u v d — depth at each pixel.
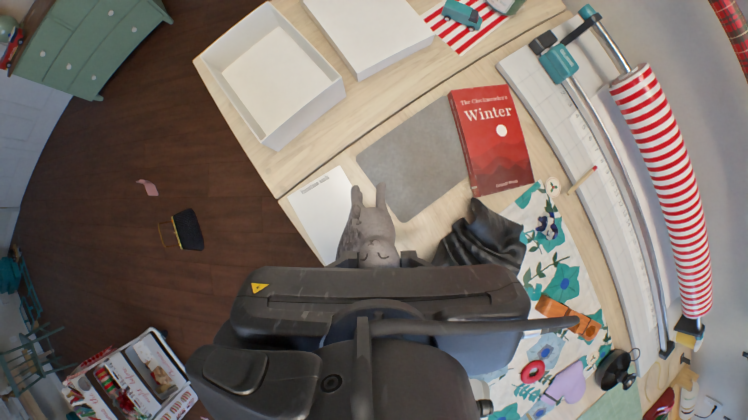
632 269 0.408
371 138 0.428
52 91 1.083
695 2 0.151
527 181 0.403
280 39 0.425
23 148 1.082
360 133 0.428
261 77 0.426
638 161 0.398
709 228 0.334
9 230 1.271
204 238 1.333
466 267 0.194
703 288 0.286
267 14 0.378
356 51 0.393
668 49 0.270
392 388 0.075
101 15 0.815
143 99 1.323
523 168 0.403
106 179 1.330
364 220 0.270
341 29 0.392
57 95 1.154
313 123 0.428
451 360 0.097
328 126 0.428
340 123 0.428
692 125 0.300
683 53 0.240
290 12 0.426
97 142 1.326
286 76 0.425
